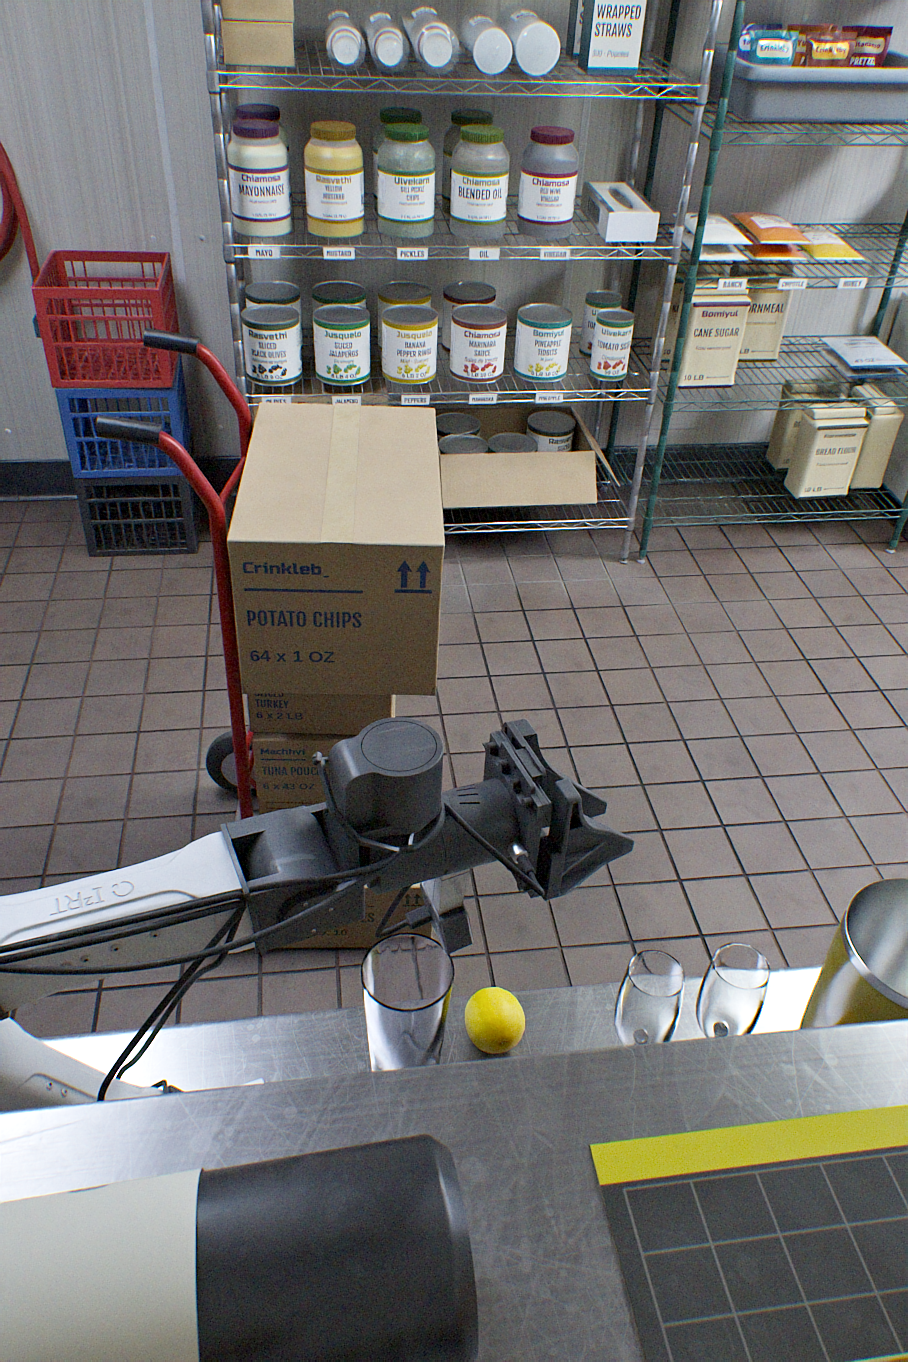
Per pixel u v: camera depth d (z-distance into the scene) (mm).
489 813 728
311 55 2969
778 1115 428
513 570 3433
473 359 3054
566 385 3676
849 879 2453
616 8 2608
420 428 1936
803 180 3364
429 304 3183
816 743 2826
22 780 2587
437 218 3278
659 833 2545
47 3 2818
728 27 3072
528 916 2324
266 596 1663
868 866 2493
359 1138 412
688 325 3108
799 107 2793
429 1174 333
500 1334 361
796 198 3396
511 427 3592
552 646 3115
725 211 3388
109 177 3085
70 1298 300
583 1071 438
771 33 2772
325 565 1631
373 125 3096
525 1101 427
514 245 3360
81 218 3141
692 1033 1111
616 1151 411
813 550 3617
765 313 3321
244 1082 1045
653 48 3077
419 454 1854
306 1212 321
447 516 3697
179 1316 301
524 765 732
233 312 2817
